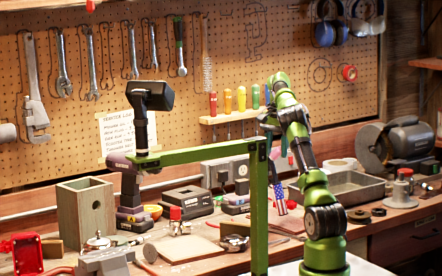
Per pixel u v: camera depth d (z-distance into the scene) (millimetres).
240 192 2867
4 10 2333
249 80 3077
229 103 2993
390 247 2821
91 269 2173
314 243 2109
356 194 2867
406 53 3643
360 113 3394
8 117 2638
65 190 2595
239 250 2516
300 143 2215
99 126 2806
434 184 3060
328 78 3269
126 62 2808
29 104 2600
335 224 2087
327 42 3137
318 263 2107
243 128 3059
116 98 2816
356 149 3130
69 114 2742
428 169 3085
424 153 3167
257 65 3082
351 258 2458
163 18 2845
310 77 3221
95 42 2736
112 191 2616
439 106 3701
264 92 3122
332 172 3197
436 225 2927
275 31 3093
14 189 2726
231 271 2440
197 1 2898
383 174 3151
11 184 2689
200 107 2992
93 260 2176
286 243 2571
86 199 2567
